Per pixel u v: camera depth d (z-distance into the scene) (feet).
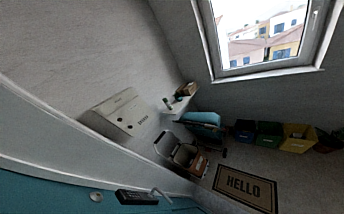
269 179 3.043
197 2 2.262
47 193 0.632
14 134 0.620
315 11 1.437
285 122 3.411
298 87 2.404
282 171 3.062
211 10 2.252
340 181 2.247
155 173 1.862
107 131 1.991
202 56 3.002
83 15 1.457
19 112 0.635
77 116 1.594
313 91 2.288
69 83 1.473
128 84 2.258
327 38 1.559
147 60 2.602
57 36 1.277
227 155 4.276
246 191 3.023
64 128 0.850
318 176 2.563
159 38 2.851
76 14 1.385
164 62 3.119
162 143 3.385
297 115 2.990
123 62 2.111
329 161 2.696
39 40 1.144
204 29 2.704
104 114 1.642
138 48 2.355
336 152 2.772
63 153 0.852
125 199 1.052
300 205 2.278
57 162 0.820
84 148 0.981
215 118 2.822
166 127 3.483
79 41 1.489
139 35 2.331
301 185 2.590
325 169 2.603
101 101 1.860
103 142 1.122
